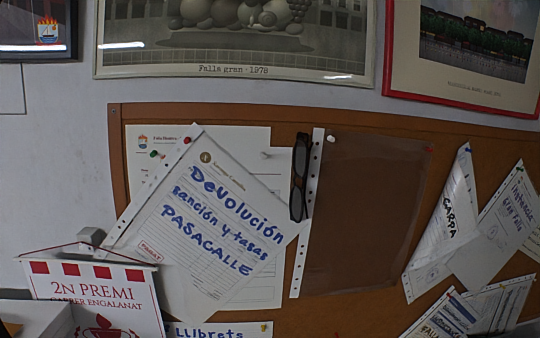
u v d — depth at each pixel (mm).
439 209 405
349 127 371
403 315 486
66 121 317
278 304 418
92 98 318
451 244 399
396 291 462
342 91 374
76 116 318
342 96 375
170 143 335
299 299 425
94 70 302
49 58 279
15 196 324
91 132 328
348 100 378
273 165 363
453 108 411
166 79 332
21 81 292
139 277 341
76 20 282
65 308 315
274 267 399
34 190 328
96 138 331
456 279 493
